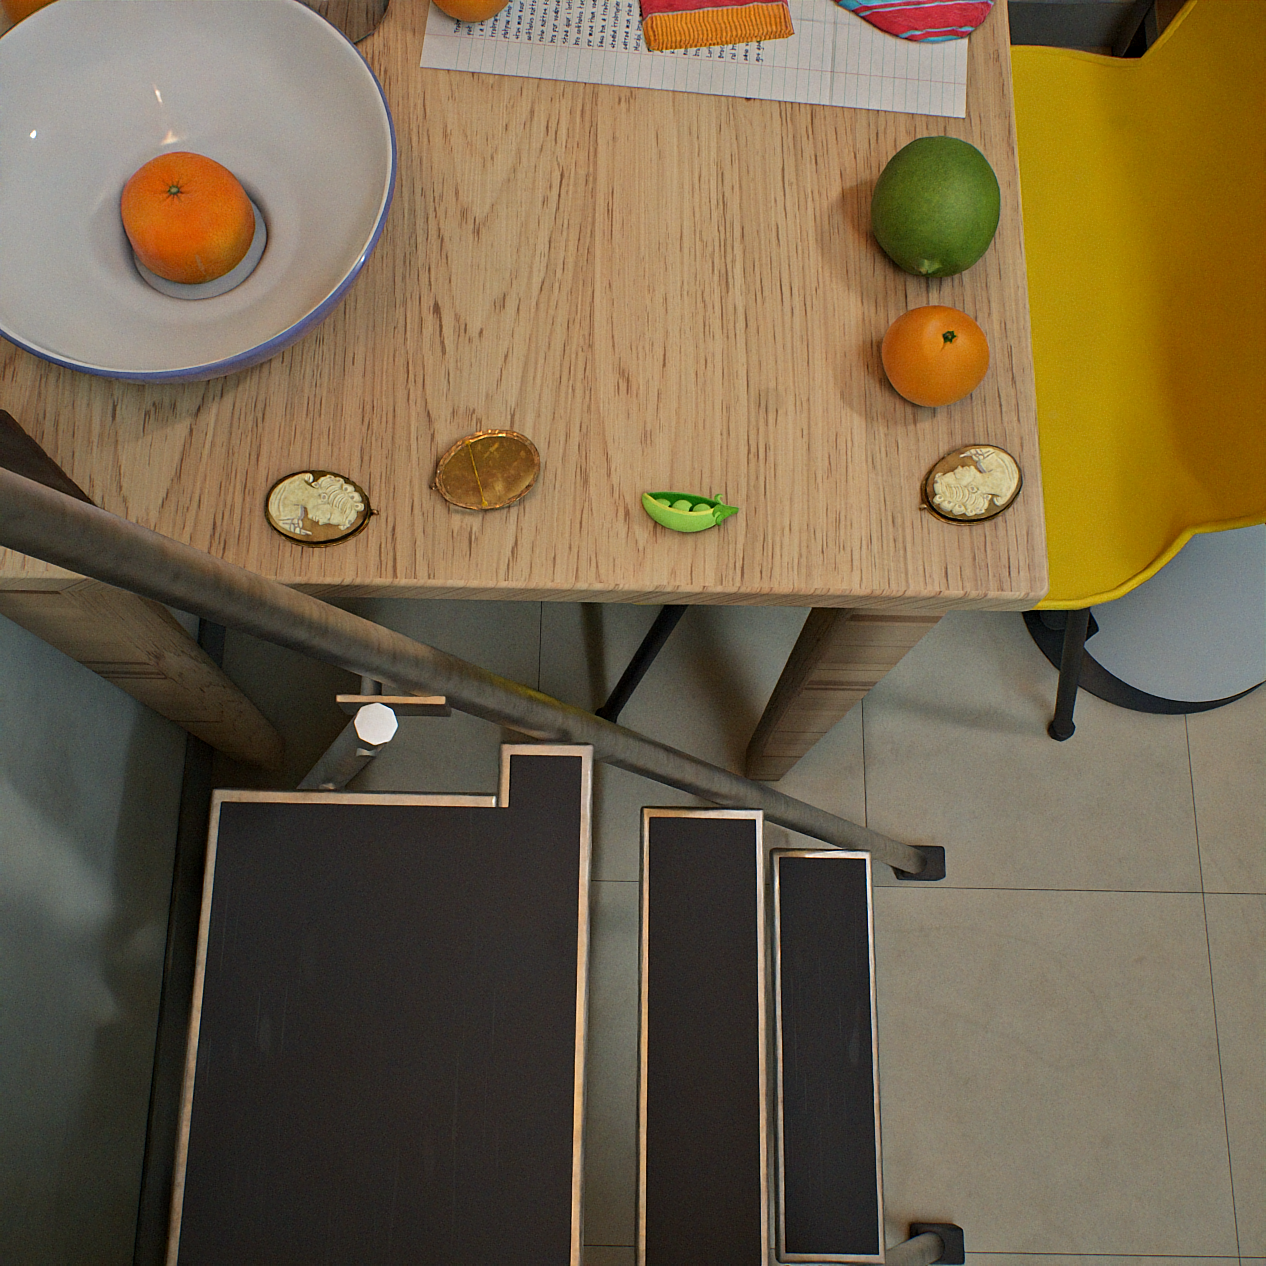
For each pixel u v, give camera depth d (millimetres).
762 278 714
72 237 688
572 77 745
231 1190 664
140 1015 1198
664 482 682
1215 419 937
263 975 692
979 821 1380
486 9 729
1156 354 997
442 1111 675
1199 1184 1289
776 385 697
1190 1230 1278
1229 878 1368
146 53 696
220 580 507
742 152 735
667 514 663
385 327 704
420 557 670
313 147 696
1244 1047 1323
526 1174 668
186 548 498
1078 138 1057
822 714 1059
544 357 700
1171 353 989
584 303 709
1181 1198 1285
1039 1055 1319
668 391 696
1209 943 1350
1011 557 674
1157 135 1016
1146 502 963
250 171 707
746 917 919
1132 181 1033
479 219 722
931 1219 1278
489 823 714
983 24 759
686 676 1417
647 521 676
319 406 691
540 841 712
